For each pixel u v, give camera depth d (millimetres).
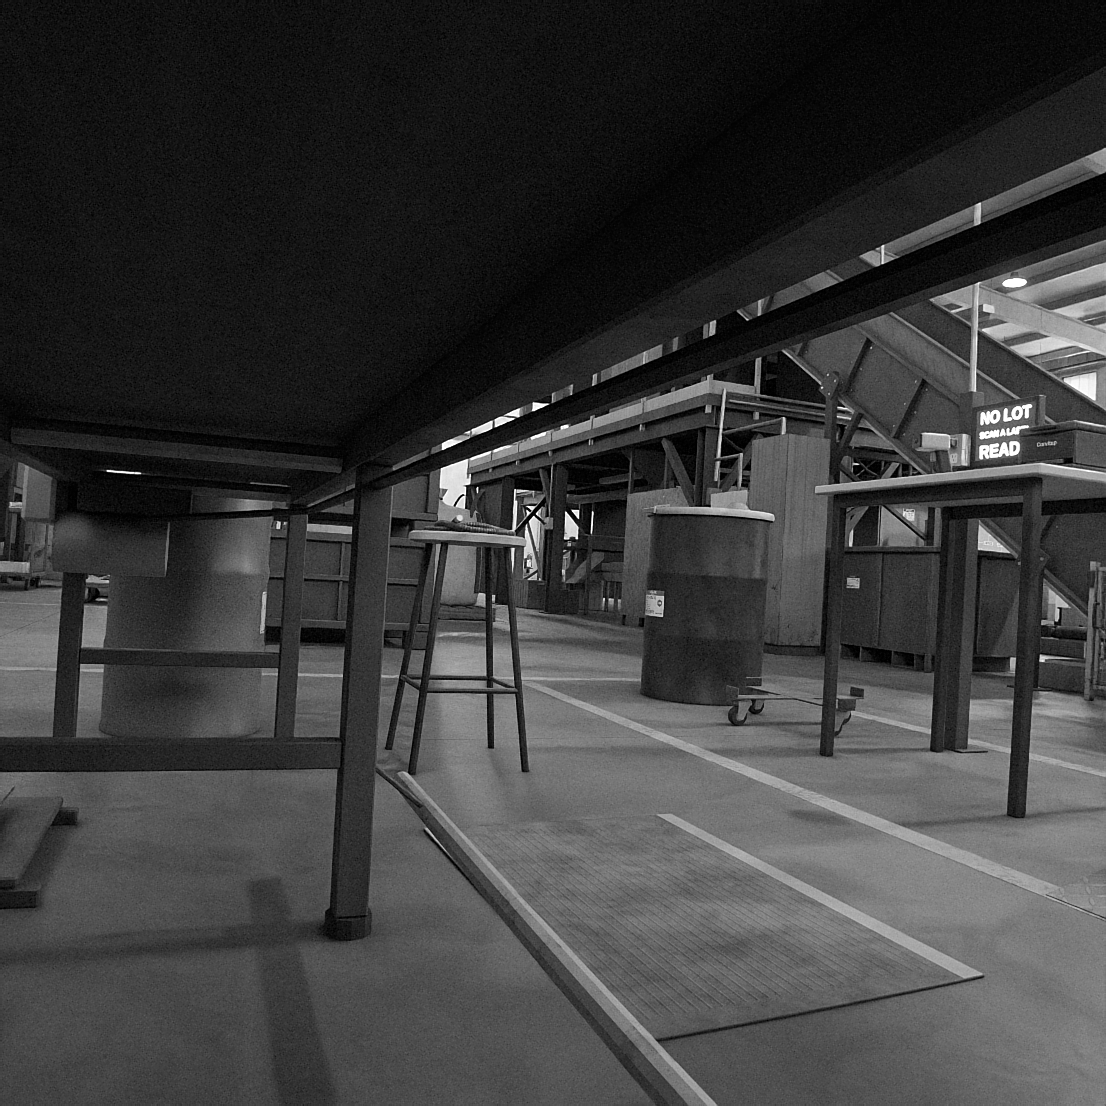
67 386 1144
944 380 6515
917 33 292
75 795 1933
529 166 447
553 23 325
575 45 339
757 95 366
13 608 7048
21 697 3090
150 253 608
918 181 305
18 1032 969
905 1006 1175
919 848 1926
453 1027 1062
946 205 323
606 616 12116
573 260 576
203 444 1419
